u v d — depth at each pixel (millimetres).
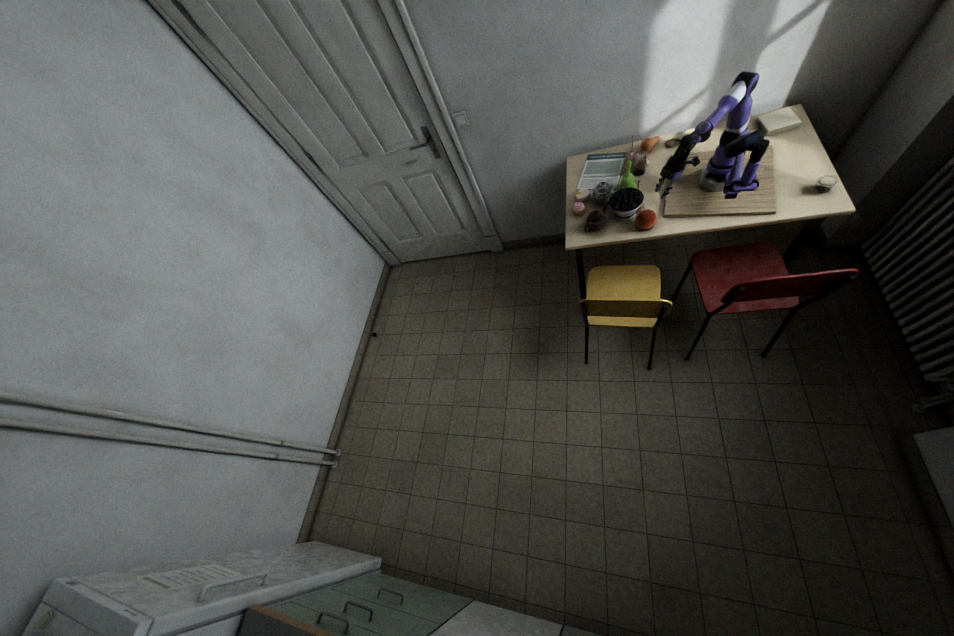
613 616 1482
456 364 2382
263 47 1603
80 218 1260
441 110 1742
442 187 2255
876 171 1490
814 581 1324
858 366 1587
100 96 1323
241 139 1850
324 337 2362
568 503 1743
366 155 2098
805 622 1284
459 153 1959
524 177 2085
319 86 1746
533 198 2227
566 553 1647
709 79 1492
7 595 1079
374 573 1815
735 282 1525
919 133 1288
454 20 1413
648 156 1670
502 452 1983
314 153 2117
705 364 1820
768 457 1548
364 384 2592
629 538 1589
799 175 1344
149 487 1425
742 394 1697
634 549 1563
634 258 2275
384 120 1863
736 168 1097
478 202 2298
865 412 1503
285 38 1564
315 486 2235
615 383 1940
